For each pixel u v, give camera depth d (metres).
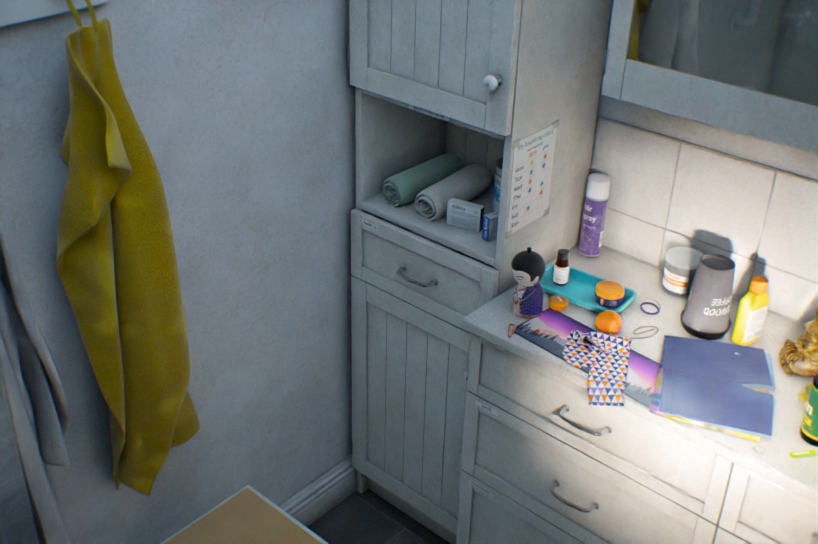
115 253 1.723
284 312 2.282
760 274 2.011
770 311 2.021
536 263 1.939
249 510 2.070
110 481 2.053
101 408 1.962
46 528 1.712
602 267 2.181
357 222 2.297
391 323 2.358
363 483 2.744
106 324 1.741
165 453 1.945
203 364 2.139
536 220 2.096
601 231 2.194
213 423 2.233
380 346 2.422
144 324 1.783
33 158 1.650
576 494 2.005
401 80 2.029
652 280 2.132
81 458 1.970
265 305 2.224
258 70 1.958
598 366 1.850
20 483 0.721
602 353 1.886
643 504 1.886
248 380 2.272
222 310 2.124
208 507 2.326
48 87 1.625
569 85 2.000
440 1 1.889
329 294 2.385
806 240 1.915
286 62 2.007
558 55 1.927
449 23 1.894
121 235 1.697
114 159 1.552
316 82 2.093
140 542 2.190
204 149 1.925
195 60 1.832
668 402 1.745
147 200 1.687
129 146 1.640
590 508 1.965
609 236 2.241
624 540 1.958
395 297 2.303
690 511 1.804
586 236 2.201
